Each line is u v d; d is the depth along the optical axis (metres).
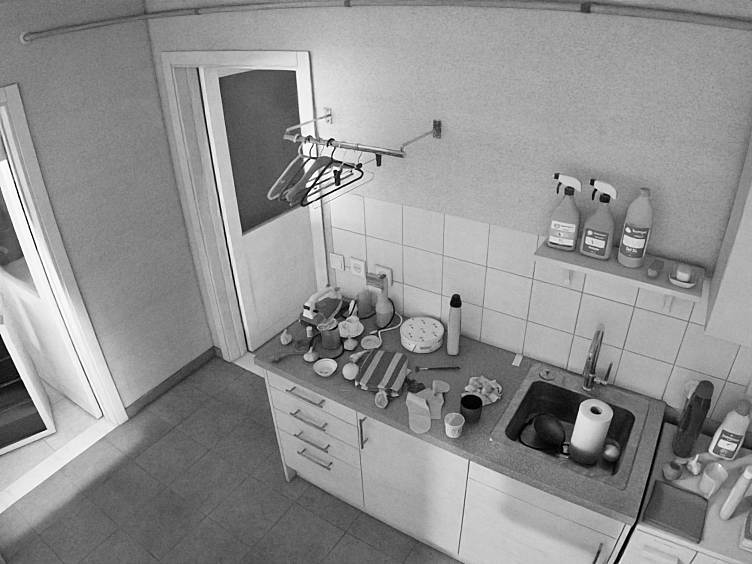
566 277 1.975
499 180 1.964
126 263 2.939
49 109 2.303
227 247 3.610
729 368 1.777
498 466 1.767
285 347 2.366
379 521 2.572
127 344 3.083
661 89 1.510
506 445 1.834
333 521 2.576
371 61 2.021
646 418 1.913
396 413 1.995
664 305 1.816
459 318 2.193
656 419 1.905
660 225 1.705
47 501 2.623
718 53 1.371
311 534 2.510
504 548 2.032
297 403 2.357
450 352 2.278
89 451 2.958
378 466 2.237
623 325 1.948
